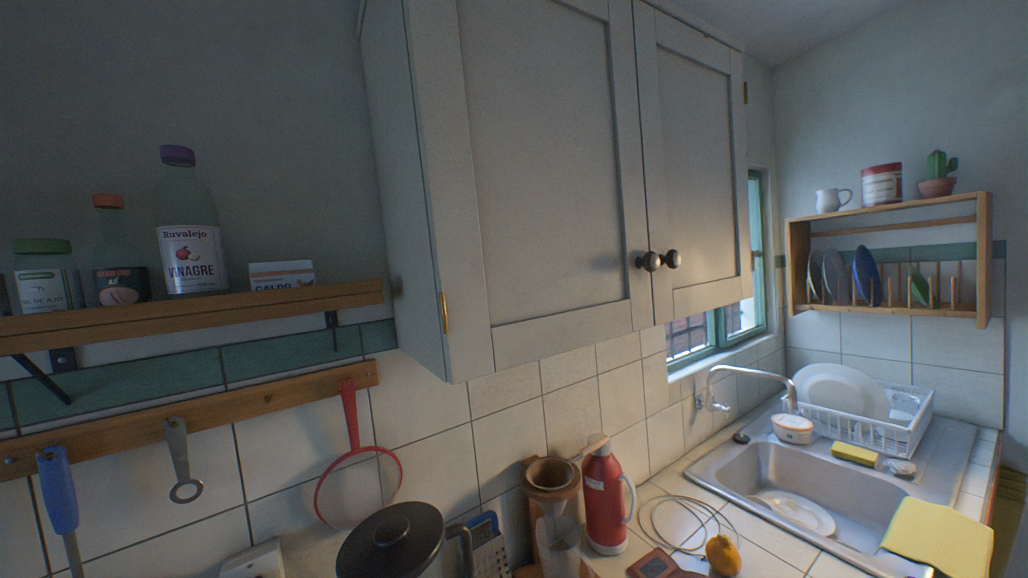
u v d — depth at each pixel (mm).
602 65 524
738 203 748
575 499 890
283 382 531
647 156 575
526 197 449
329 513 538
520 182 444
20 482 404
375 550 441
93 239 439
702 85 678
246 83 522
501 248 429
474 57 407
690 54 642
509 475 778
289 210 553
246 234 524
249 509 522
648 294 580
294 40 555
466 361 397
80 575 413
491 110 420
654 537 836
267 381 533
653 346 1063
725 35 704
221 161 507
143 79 463
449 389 697
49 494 395
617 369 973
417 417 662
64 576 423
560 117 480
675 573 734
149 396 462
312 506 567
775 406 1405
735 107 737
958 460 981
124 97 453
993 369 1114
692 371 1199
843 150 1361
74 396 426
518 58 441
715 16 1146
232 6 512
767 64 1493
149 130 466
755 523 847
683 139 644
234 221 516
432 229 379
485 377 742
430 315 424
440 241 379
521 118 444
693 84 661
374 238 624
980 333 1127
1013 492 976
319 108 575
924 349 1237
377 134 563
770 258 1559
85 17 434
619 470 802
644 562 764
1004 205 1063
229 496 509
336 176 590
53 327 341
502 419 766
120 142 452
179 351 484
